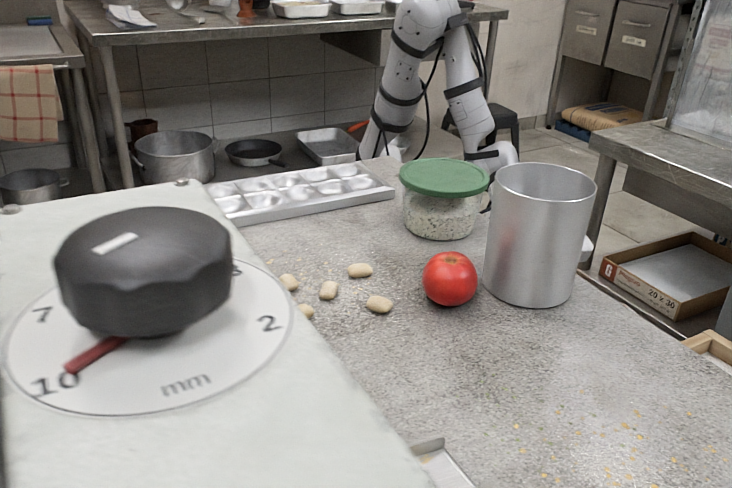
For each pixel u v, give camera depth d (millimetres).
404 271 771
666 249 1607
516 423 554
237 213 854
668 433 552
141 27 2098
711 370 628
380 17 2473
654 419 566
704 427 560
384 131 1350
